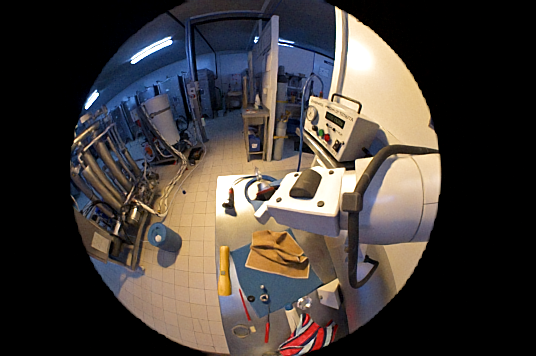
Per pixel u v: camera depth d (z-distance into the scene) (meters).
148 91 2.411
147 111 1.195
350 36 0.121
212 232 1.144
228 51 3.154
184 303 0.517
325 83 2.015
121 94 2.547
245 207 0.463
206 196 1.497
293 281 0.253
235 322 0.151
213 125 3.440
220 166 1.946
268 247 0.341
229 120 3.724
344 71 0.259
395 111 0.134
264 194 0.160
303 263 0.291
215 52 3.061
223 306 0.192
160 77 3.101
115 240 0.533
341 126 0.236
